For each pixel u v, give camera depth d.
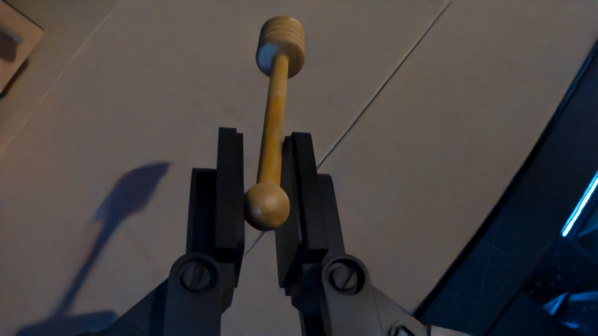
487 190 0.170
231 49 0.259
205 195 0.104
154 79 0.278
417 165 0.187
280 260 0.114
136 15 0.318
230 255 0.090
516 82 0.181
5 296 0.266
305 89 0.226
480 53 0.194
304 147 0.111
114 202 0.251
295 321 0.182
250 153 0.224
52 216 0.272
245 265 0.202
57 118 0.312
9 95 0.368
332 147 0.208
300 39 0.164
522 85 0.179
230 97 0.244
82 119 0.296
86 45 0.334
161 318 0.081
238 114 0.237
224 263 0.093
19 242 0.279
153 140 0.256
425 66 0.203
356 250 0.184
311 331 0.102
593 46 0.171
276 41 0.152
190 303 0.079
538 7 0.189
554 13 0.184
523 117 0.174
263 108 0.232
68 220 0.264
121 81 0.293
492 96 0.184
